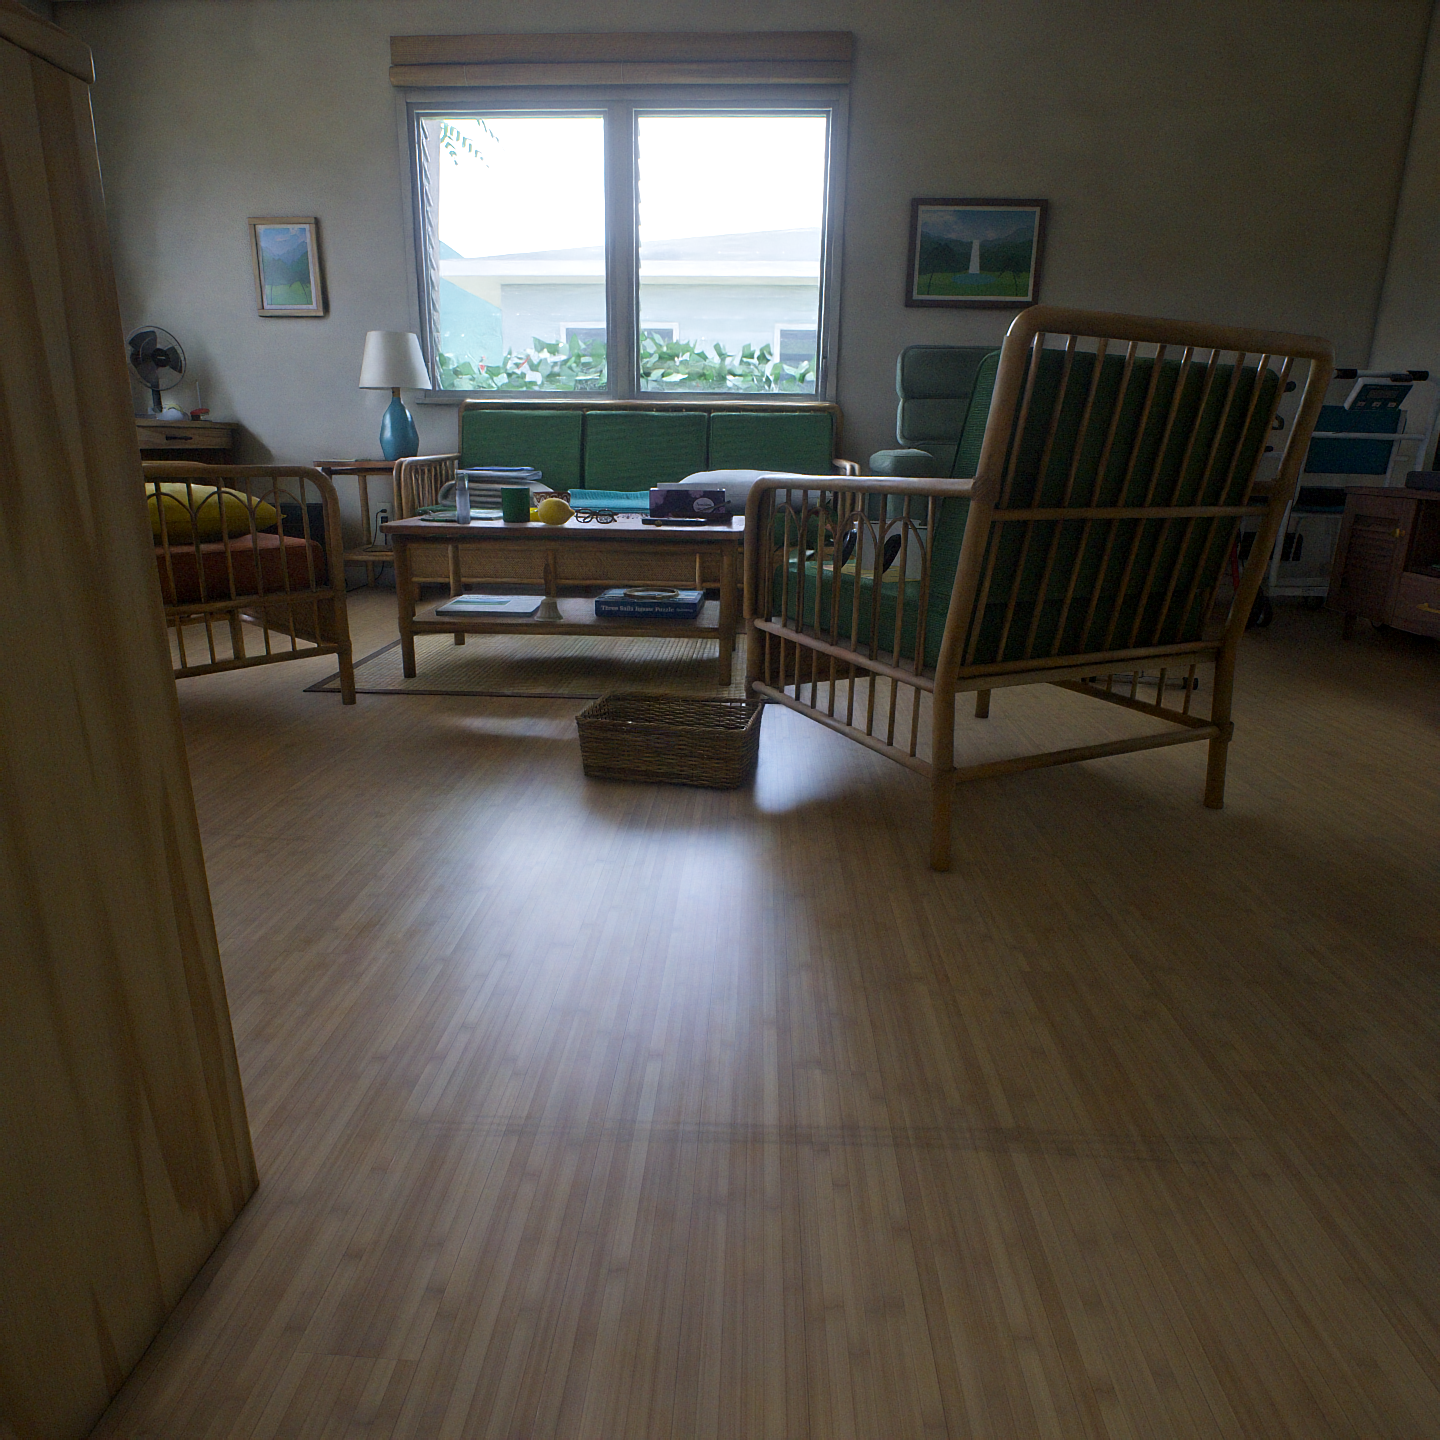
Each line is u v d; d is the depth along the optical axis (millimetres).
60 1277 585
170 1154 700
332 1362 670
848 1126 919
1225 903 1386
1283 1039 1062
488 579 3503
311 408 4167
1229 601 4202
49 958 573
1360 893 1421
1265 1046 1049
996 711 2400
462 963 1200
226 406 4182
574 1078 984
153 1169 680
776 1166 866
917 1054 1031
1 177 516
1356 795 1837
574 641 3160
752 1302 726
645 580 3479
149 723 666
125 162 3903
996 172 3758
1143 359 1383
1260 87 3619
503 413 3974
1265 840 1616
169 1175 699
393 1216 802
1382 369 3802
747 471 3570
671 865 1491
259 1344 682
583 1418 634
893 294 3912
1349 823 1695
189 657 2875
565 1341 691
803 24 3639
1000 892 1414
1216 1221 806
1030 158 3737
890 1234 791
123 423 627
